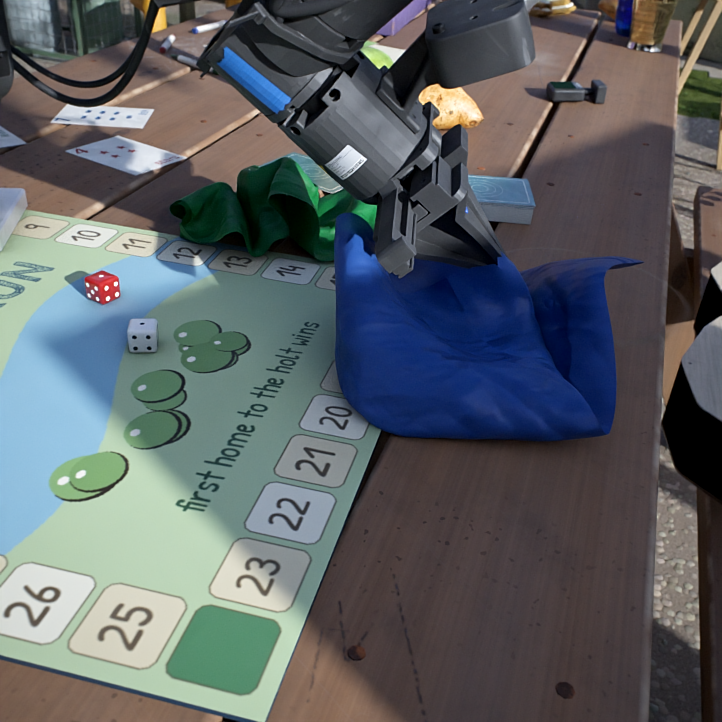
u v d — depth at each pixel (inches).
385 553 14.38
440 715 11.83
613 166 32.59
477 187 28.00
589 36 55.26
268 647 12.45
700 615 30.44
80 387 17.70
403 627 13.07
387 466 16.35
